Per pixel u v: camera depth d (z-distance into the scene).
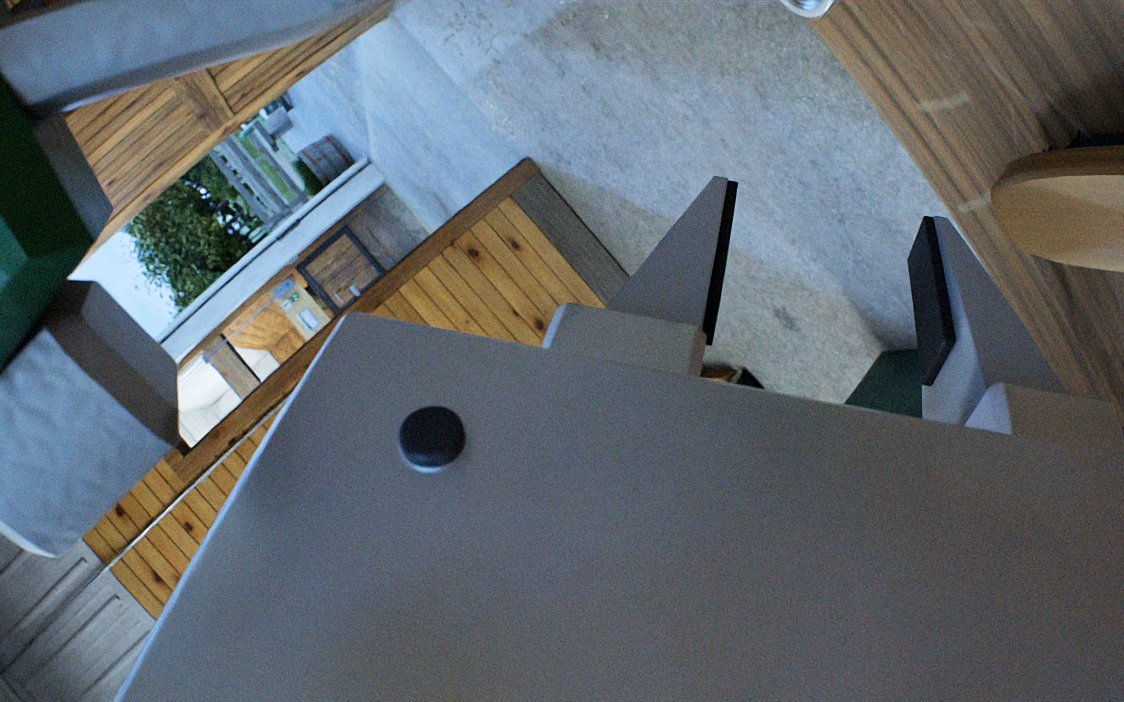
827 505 0.056
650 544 0.055
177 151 2.701
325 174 7.139
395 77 3.962
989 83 0.204
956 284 0.099
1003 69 0.195
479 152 3.767
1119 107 0.168
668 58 1.847
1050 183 0.174
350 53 4.345
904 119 0.249
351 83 4.920
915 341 1.847
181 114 2.459
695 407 0.064
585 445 0.062
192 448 2.832
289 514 0.058
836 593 0.051
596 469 0.060
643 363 0.081
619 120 2.323
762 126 1.745
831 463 0.059
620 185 2.693
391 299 3.072
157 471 2.789
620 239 3.092
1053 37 0.172
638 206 2.703
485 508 0.058
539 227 3.245
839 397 2.470
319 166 7.100
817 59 1.413
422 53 3.317
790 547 0.054
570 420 0.064
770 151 1.795
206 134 2.790
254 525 0.057
